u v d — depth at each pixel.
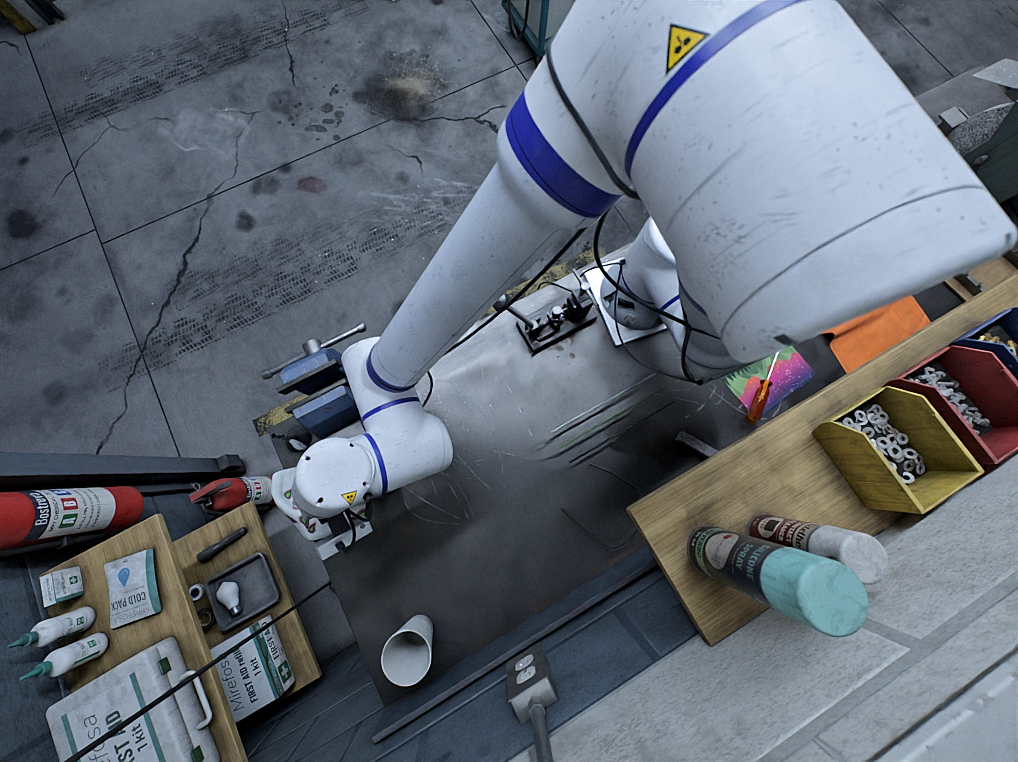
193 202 2.077
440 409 0.942
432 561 0.867
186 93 2.233
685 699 0.454
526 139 0.278
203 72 2.265
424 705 0.729
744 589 0.417
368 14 2.379
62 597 0.889
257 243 2.028
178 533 1.382
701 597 0.519
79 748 0.794
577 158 0.267
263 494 1.591
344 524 0.669
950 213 0.153
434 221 2.069
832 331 0.971
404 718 0.723
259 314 1.940
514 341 0.983
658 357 0.978
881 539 0.531
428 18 2.378
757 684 0.422
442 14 2.386
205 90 2.239
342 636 1.631
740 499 0.547
